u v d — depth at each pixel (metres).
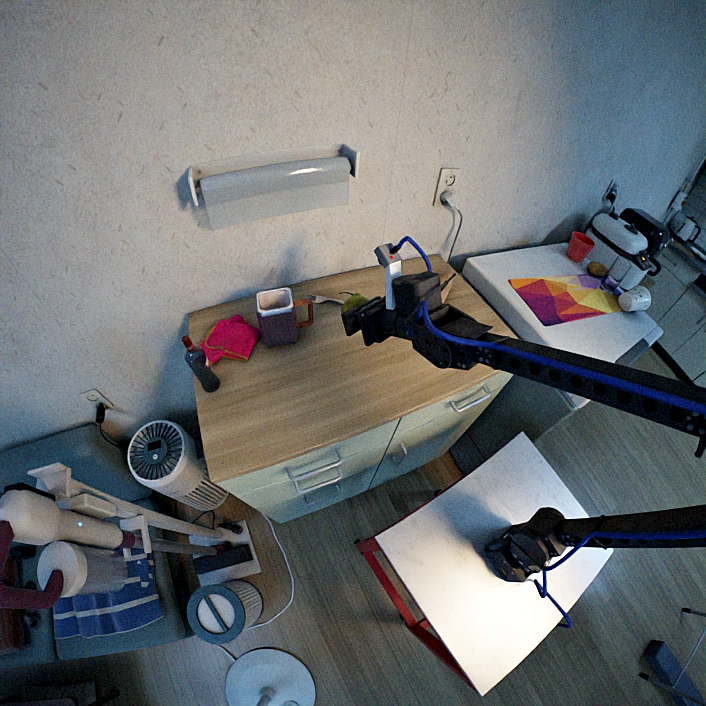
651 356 1.928
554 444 1.435
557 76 0.564
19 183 0.317
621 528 0.255
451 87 0.537
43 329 0.536
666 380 0.194
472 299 0.824
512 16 0.414
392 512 1.215
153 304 0.666
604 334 0.747
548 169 0.848
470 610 0.435
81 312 0.570
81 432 0.761
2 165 0.280
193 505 1.034
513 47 0.478
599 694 0.617
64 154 0.335
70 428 0.812
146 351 0.759
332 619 0.913
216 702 0.641
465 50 0.468
